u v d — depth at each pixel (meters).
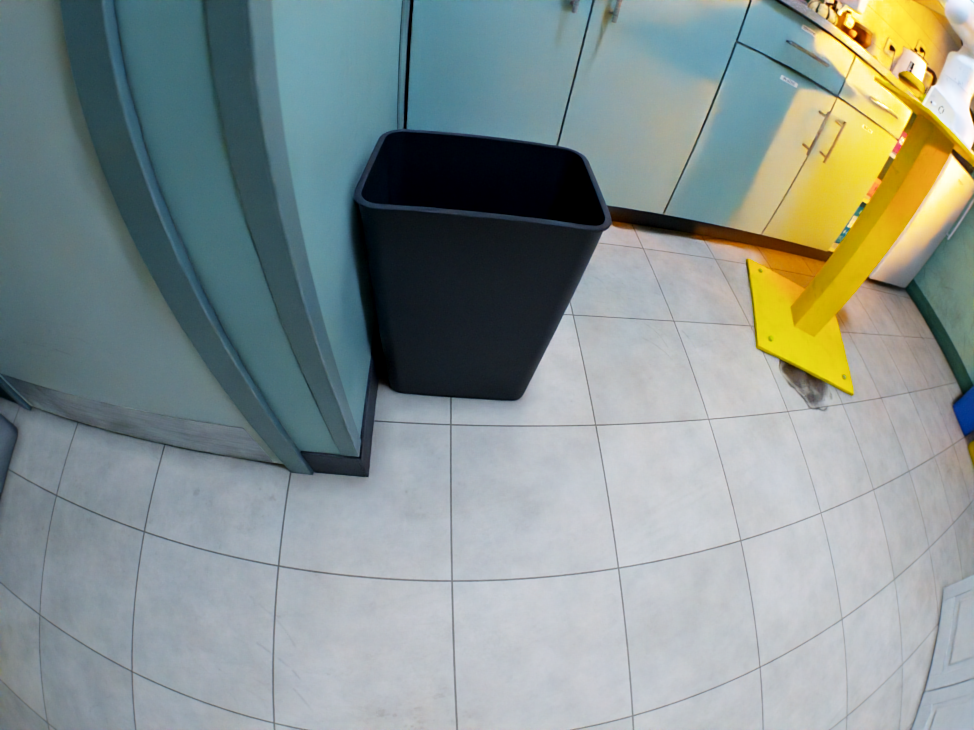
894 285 1.526
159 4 0.128
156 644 0.381
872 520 0.676
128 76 0.155
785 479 0.760
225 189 0.236
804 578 0.594
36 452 0.506
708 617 0.557
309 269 0.333
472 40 0.790
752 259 1.321
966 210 0.948
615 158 1.045
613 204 1.168
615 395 0.868
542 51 0.814
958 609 0.345
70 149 0.177
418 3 0.711
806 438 0.840
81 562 0.414
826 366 1.005
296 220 0.287
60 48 0.117
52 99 0.141
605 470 0.751
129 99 0.165
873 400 0.955
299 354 0.385
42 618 0.281
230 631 0.449
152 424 0.548
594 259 1.159
